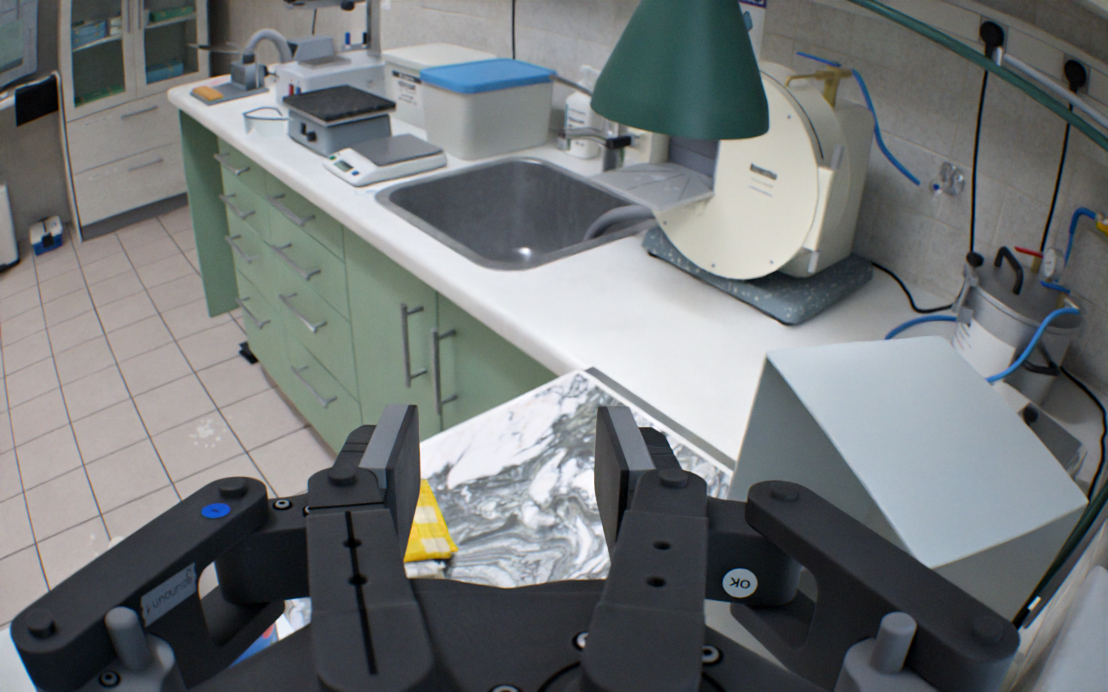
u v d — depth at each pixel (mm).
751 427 495
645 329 971
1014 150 916
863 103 1099
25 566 1514
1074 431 819
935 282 1110
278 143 1565
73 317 2558
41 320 2523
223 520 105
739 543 118
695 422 813
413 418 157
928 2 888
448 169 1438
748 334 975
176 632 91
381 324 1367
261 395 2238
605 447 152
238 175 1669
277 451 2029
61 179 3209
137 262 2959
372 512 101
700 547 94
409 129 1660
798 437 513
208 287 2538
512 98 1468
